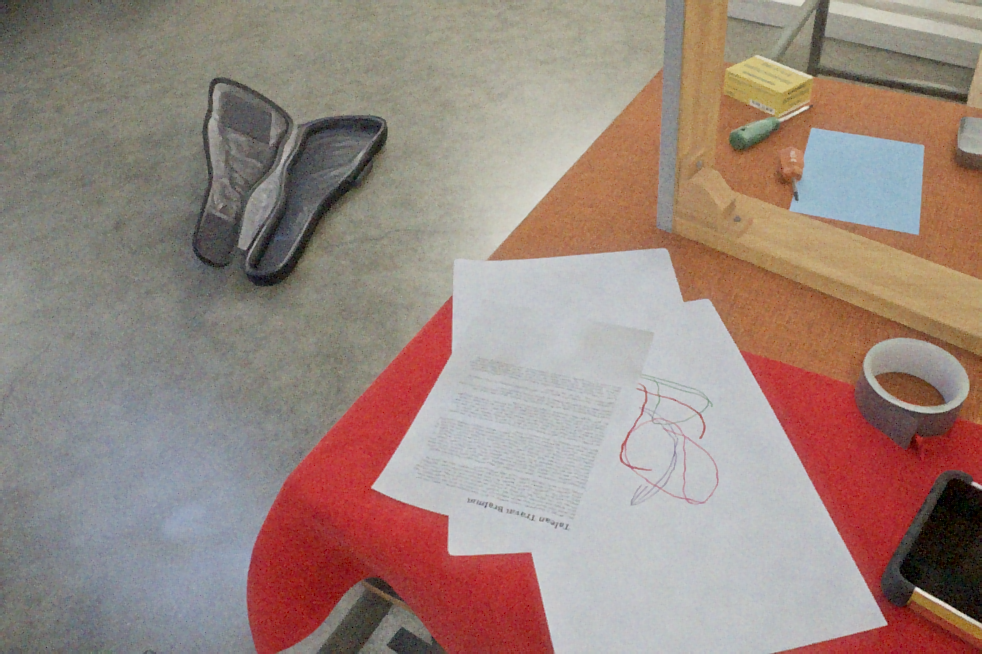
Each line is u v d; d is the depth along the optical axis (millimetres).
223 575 1722
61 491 1938
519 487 753
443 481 767
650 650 620
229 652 1584
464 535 717
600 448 777
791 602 638
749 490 723
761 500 714
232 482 1914
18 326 2458
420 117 3195
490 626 700
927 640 601
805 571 658
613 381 841
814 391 803
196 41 4136
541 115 3109
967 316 827
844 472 727
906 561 619
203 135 2746
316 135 3130
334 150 3021
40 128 3557
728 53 3387
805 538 681
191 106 3524
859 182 1070
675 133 924
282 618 855
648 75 3289
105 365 2276
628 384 835
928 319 835
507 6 4019
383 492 755
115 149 3297
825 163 1112
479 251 2496
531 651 685
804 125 1195
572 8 3919
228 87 2991
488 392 847
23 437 2091
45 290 2588
